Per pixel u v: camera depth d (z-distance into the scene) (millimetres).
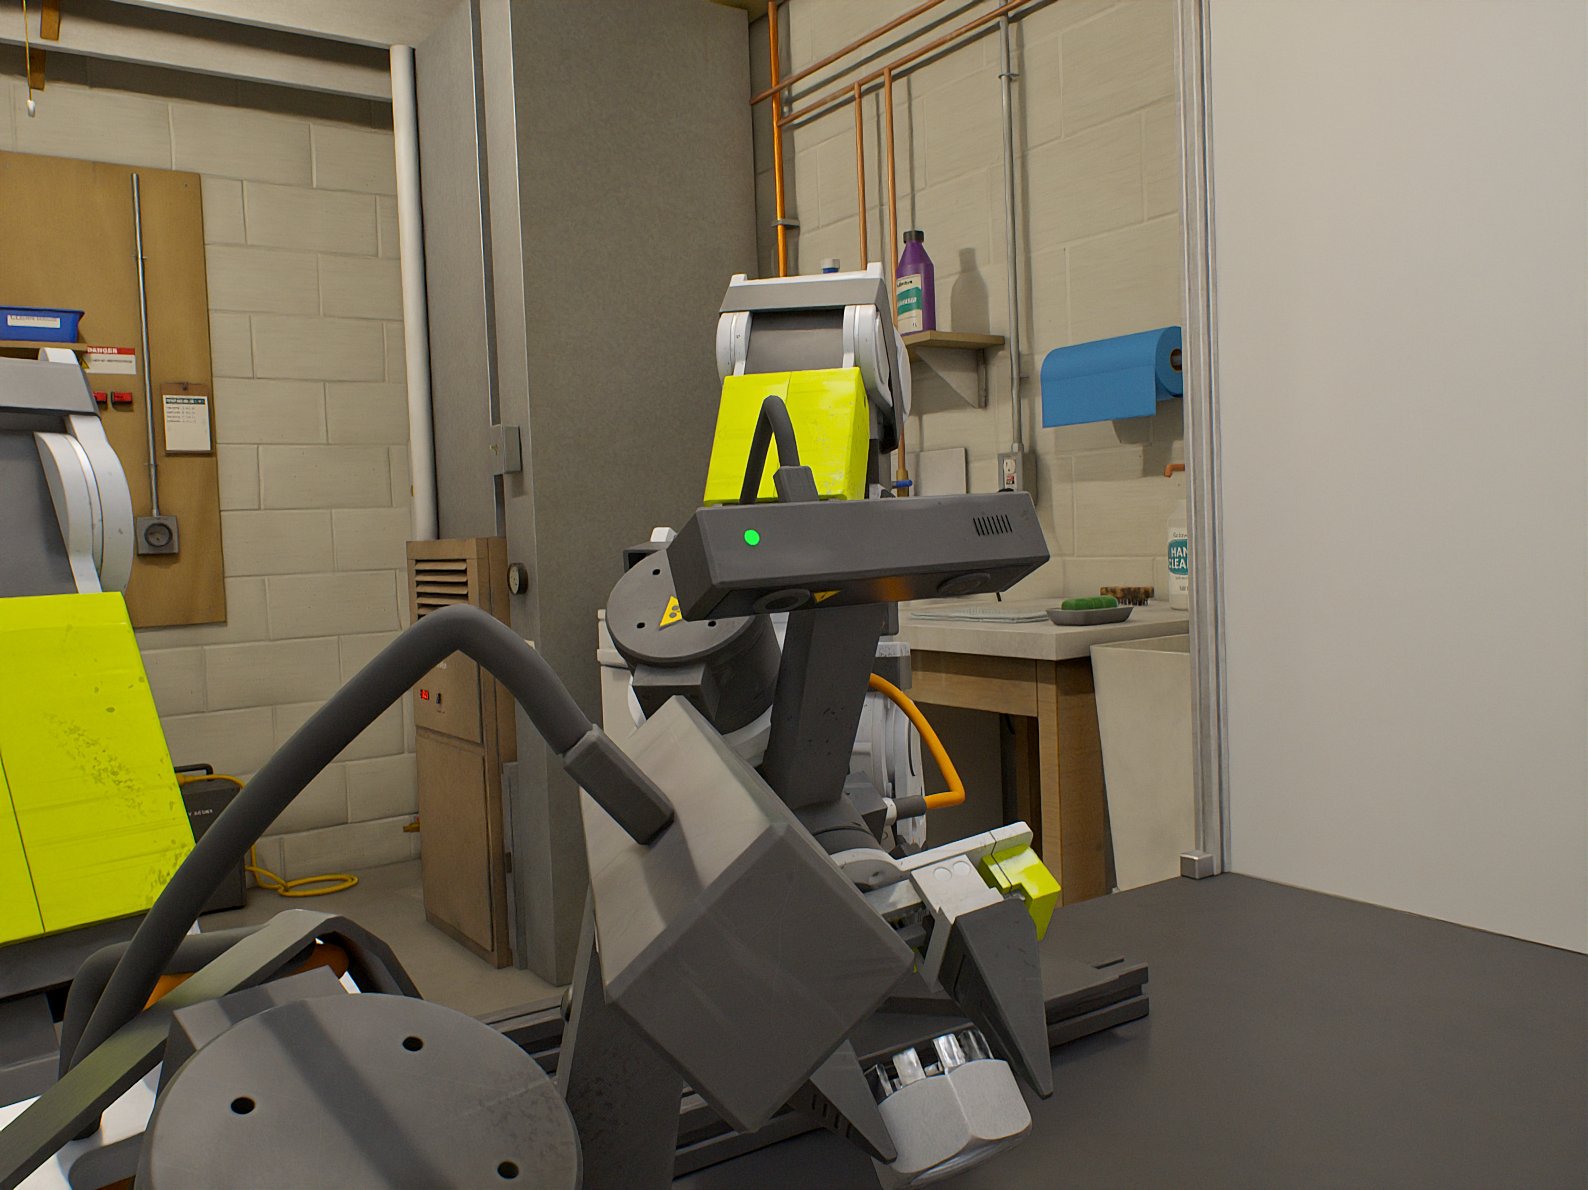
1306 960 821
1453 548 867
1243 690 1014
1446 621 874
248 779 4019
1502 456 837
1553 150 800
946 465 2839
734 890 153
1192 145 1000
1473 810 866
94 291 3746
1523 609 831
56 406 312
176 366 3871
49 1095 196
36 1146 180
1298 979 788
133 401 3807
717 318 3234
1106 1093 642
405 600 4286
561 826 3016
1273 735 993
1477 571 855
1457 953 823
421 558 3448
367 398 4208
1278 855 996
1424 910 899
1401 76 878
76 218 3718
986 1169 571
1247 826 1018
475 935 3248
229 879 3763
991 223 2699
